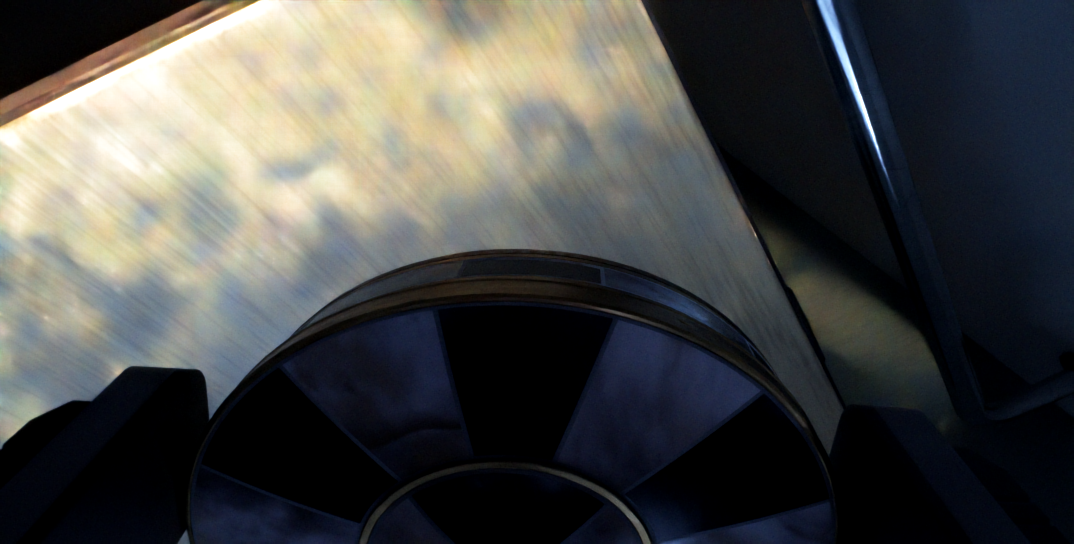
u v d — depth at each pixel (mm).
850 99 244
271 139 186
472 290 94
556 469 93
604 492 93
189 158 184
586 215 224
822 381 303
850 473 103
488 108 196
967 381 357
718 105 629
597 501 93
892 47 337
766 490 96
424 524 93
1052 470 505
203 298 209
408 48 181
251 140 185
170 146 181
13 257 188
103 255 194
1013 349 453
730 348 96
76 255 192
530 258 108
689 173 224
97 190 183
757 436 95
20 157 174
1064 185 298
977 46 285
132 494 88
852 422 104
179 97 175
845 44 229
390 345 93
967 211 383
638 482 94
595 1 186
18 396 213
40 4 795
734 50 509
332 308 108
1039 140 292
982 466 98
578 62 194
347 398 94
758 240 250
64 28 815
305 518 98
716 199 233
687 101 210
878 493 95
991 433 534
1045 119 281
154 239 194
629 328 92
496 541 92
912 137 379
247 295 211
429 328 92
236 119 181
